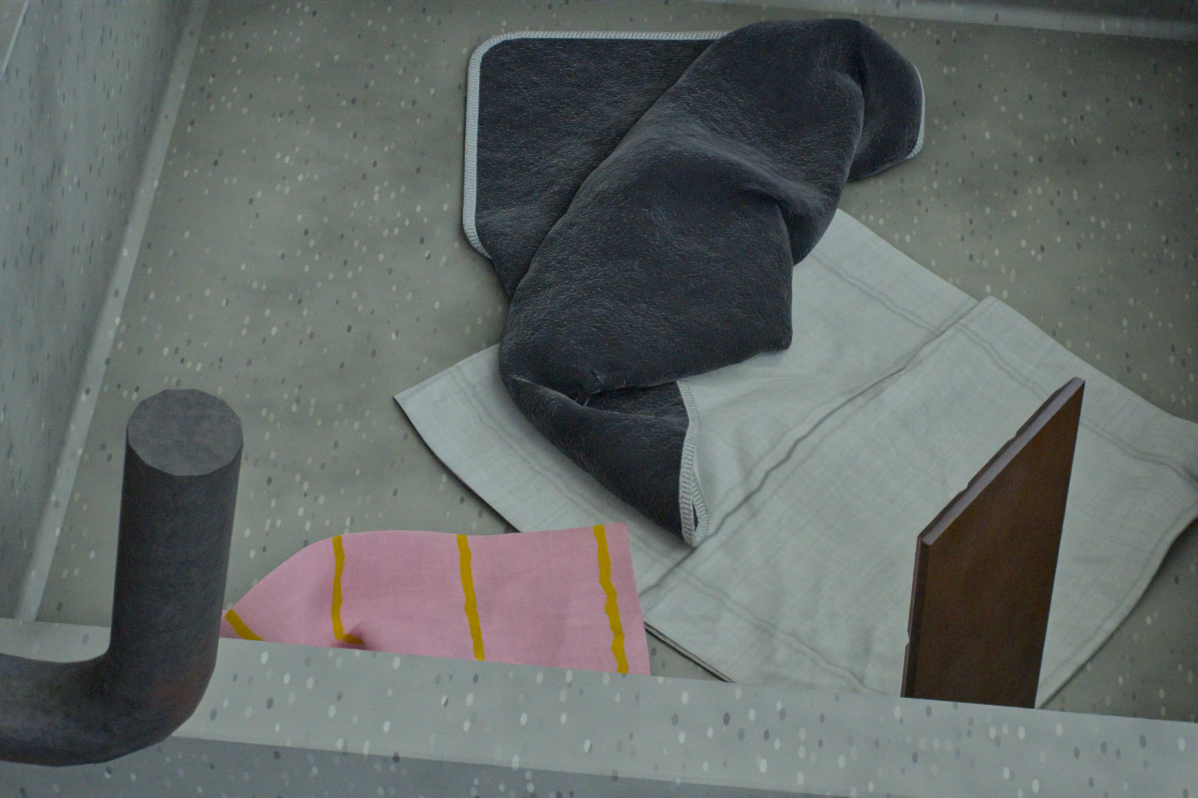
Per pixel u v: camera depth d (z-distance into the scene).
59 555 0.944
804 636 0.924
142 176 1.059
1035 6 1.135
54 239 0.935
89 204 0.981
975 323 1.011
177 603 0.421
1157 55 1.126
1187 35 1.133
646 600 0.934
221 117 1.087
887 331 1.018
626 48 1.117
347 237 1.046
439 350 1.010
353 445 0.979
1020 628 0.821
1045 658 0.922
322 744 0.692
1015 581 0.799
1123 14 1.133
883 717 0.702
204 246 1.041
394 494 0.965
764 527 0.953
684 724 0.699
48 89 0.909
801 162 1.062
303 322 1.017
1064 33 1.133
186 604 0.422
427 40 1.120
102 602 0.931
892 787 0.688
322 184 1.064
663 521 0.943
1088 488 0.971
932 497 0.967
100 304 1.012
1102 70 1.119
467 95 1.096
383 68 1.108
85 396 0.989
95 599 0.932
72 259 0.963
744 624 0.929
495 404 0.990
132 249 1.038
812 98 1.075
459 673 0.707
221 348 1.008
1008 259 1.047
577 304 0.992
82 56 0.952
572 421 0.959
